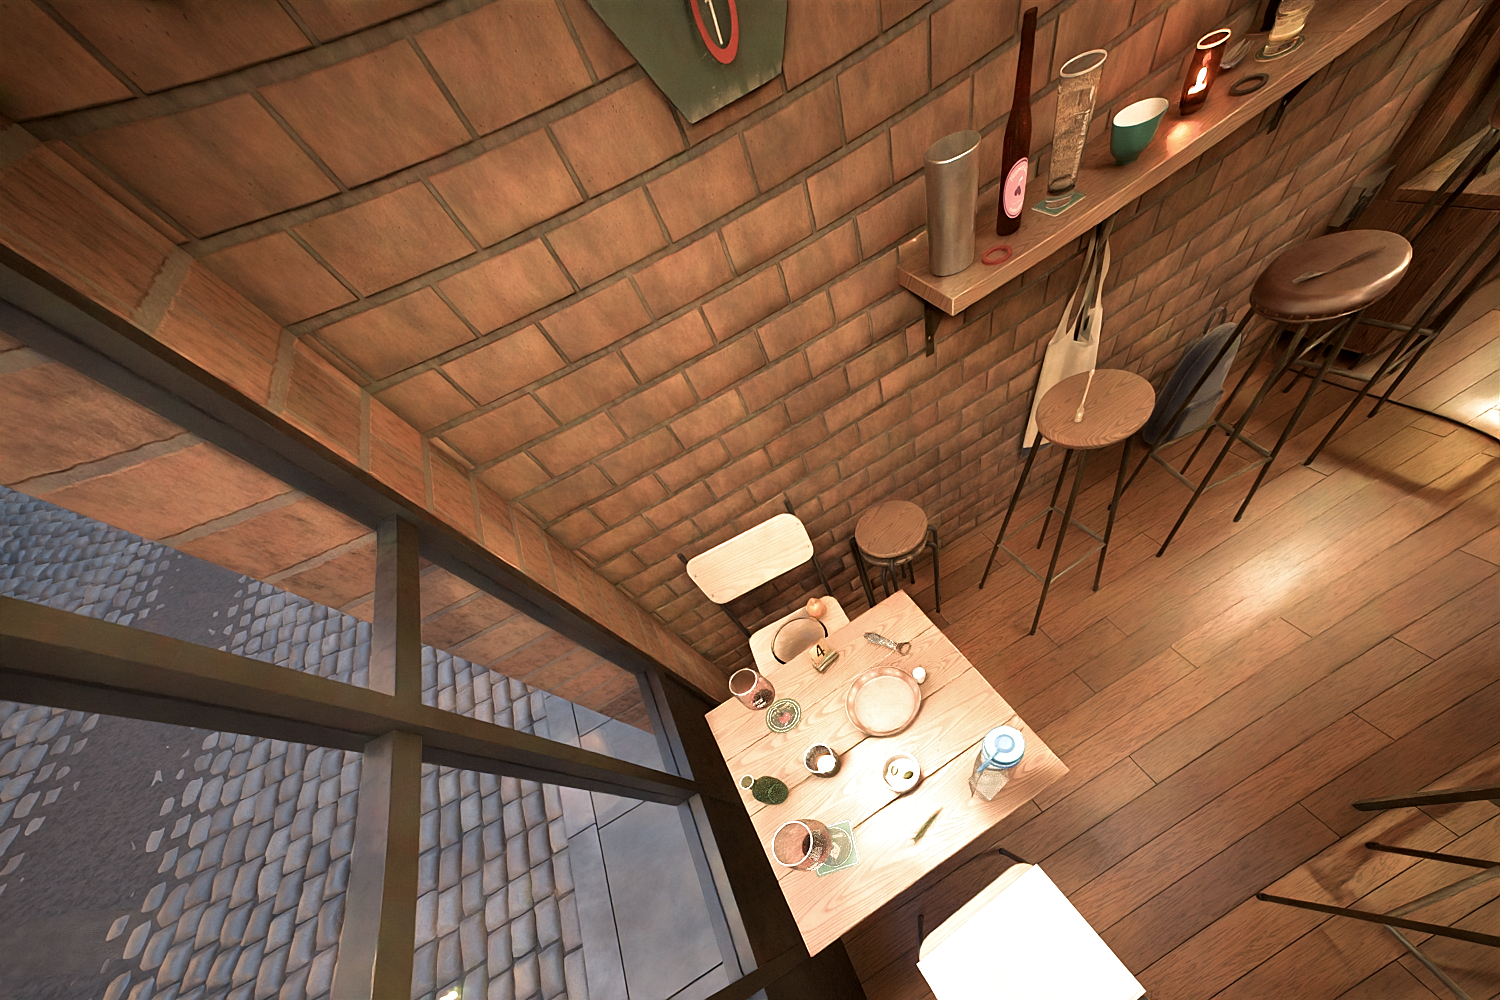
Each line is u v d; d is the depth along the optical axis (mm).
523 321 793
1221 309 1584
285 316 691
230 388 557
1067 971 825
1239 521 1703
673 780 910
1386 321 1779
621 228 768
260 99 591
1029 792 697
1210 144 970
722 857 910
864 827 725
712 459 1118
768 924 956
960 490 1713
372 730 466
